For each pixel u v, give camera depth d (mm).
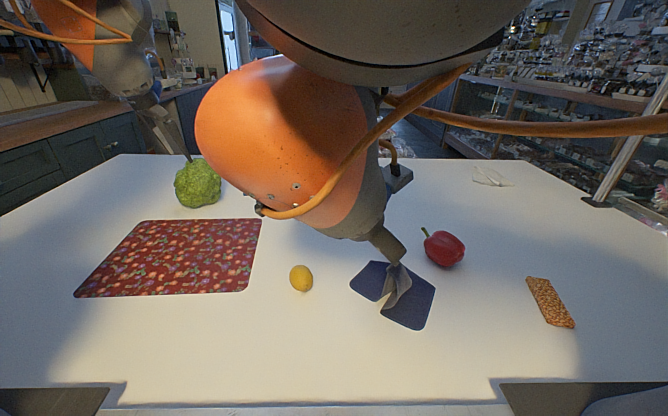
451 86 3786
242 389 396
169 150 762
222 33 3277
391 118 160
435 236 629
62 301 524
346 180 212
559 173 2427
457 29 76
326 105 178
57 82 1770
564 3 4446
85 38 471
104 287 555
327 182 192
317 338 469
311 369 423
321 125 176
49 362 423
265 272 605
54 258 628
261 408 341
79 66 1755
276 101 161
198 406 376
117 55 509
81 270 597
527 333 488
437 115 184
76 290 546
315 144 177
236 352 444
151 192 923
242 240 702
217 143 179
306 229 754
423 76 133
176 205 851
